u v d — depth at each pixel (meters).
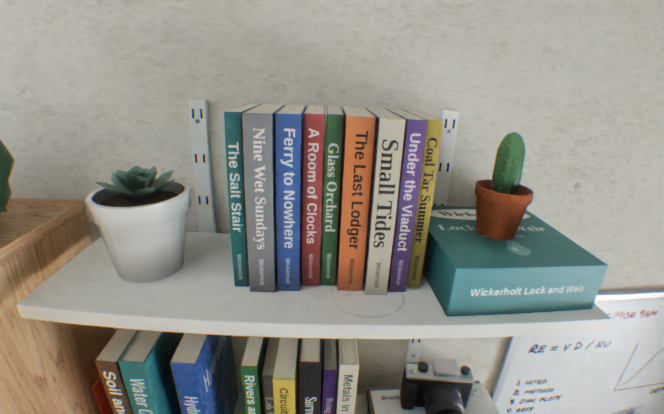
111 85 0.481
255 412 0.468
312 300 0.399
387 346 0.662
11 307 0.372
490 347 0.674
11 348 0.368
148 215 0.371
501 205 0.408
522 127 0.524
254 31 0.466
